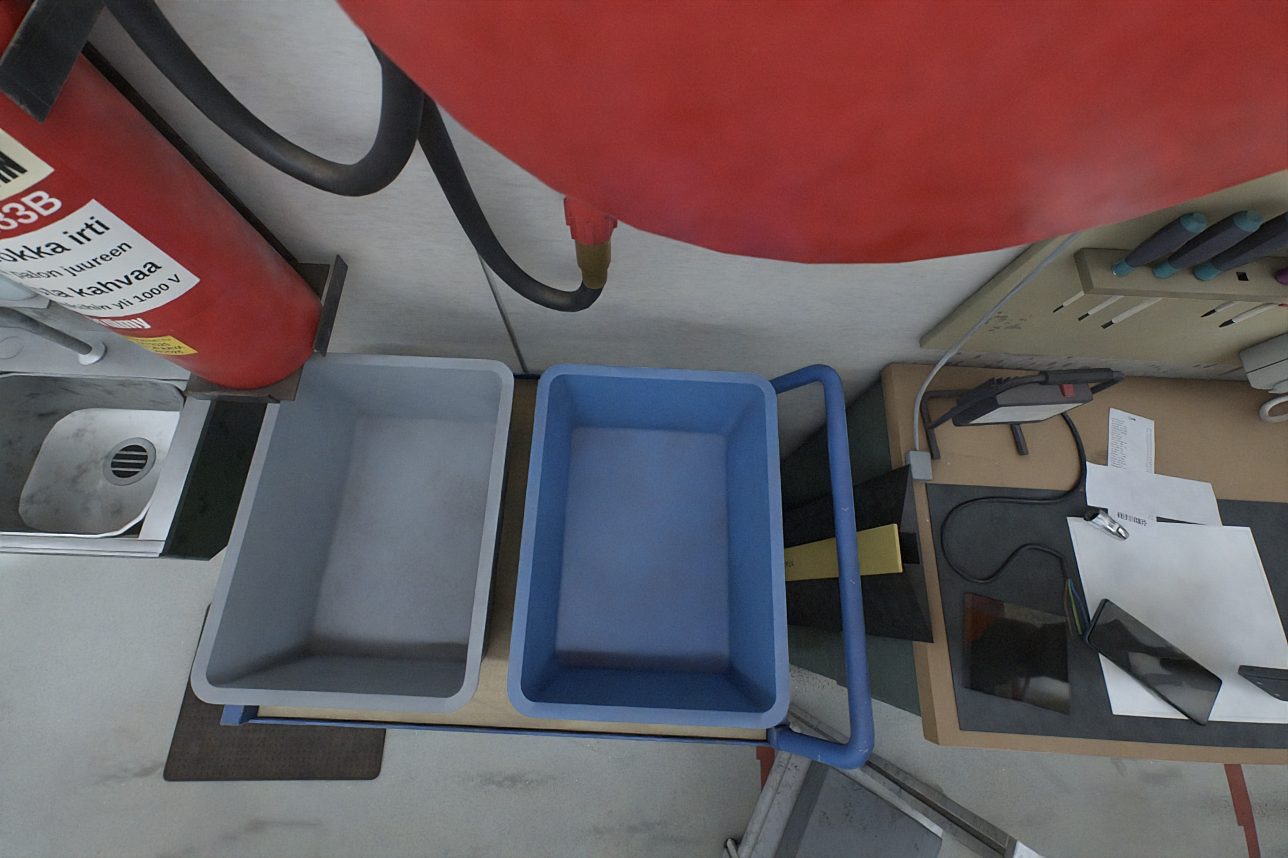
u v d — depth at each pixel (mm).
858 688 606
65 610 1554
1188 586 773
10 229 362
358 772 1431
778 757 1359
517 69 220
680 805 1422
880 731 1487
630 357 922
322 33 403
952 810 755
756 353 883
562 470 769
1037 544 784
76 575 1585
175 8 392
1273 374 721
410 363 684
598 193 286
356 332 878
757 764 1456
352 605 744
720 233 312
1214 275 545
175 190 433
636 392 720
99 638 1531
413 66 221
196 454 829
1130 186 263
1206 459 839
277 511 663
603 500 798
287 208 594
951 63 209
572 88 227
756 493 679
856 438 1013
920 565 761
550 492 694
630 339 858
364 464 809
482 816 1407
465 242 638
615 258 655
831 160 257
